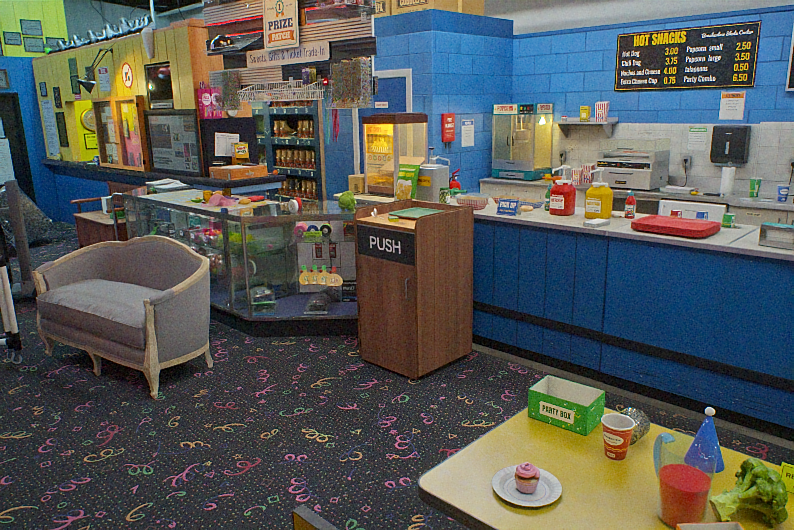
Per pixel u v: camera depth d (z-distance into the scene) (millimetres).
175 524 2635
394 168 4956
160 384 3995
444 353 4056
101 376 4137
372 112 6807
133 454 3184
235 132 6550
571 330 3872
